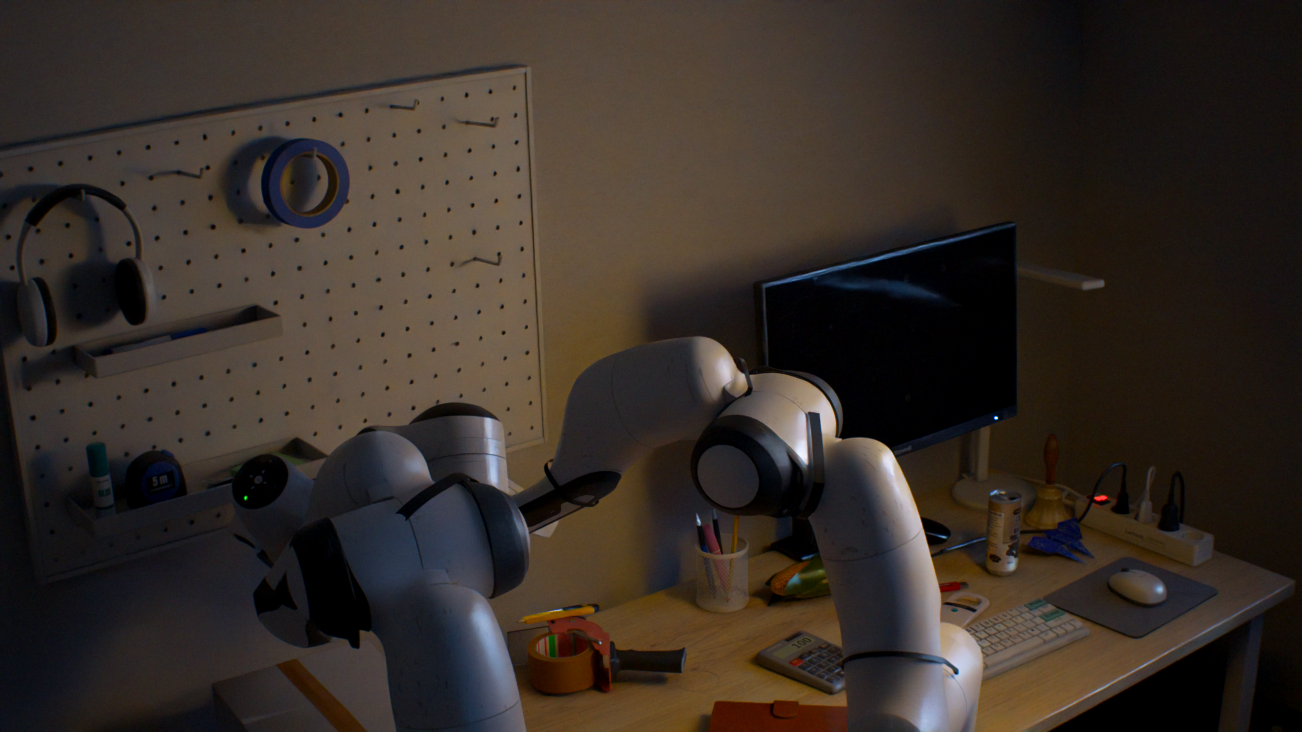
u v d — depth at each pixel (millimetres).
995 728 2260
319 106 2153
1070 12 3022
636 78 2476
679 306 2629
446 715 1405
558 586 2618
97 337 2044
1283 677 2987
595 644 2405
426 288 2317
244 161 2108
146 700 2231
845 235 2808
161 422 2124
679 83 2525
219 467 2186
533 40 2354
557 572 2611
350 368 2275
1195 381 3024
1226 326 2941
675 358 1777
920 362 2612
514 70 2313
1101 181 3101
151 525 2149
